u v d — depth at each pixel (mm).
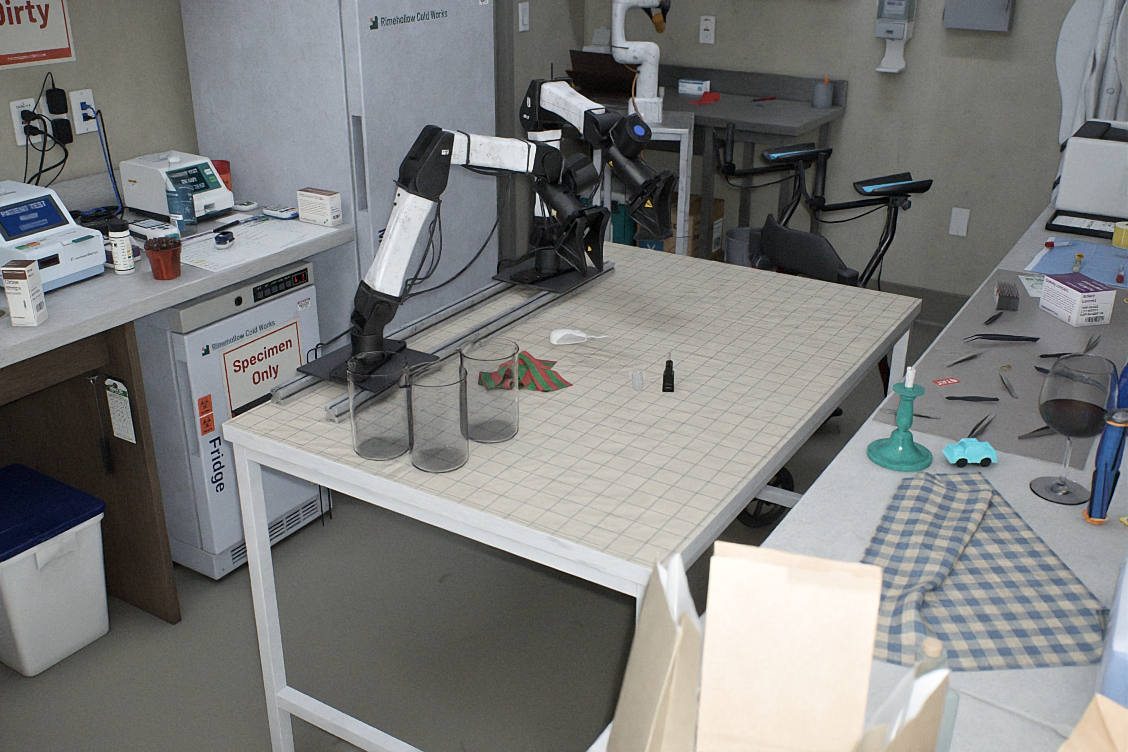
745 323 2465
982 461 1746
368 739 2104
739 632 1036
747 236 4801
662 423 2002
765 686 1044
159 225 2796
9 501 2618
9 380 2325
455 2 3114
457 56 3174
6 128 2851
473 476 1819
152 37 3162
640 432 1968
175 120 3291
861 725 1032
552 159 2151
